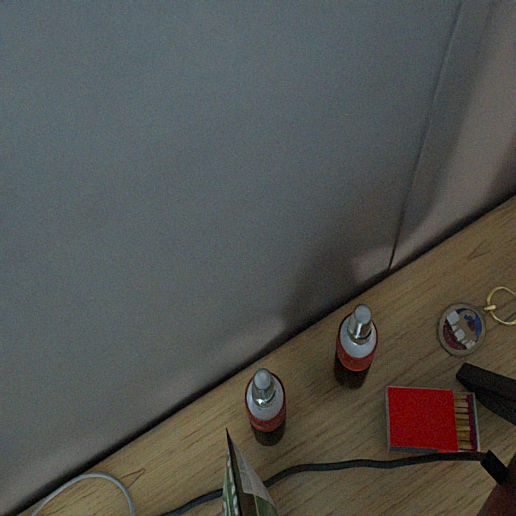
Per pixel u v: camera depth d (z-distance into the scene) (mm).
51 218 237
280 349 463
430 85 317
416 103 322
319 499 414
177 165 255
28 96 191
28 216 230
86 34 186
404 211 416
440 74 312
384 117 315
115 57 198
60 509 426
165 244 293
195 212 287
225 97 240
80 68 194
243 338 433
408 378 444
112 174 237
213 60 222
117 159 233
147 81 213
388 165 357
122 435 445
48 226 240
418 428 417
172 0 194
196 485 425
